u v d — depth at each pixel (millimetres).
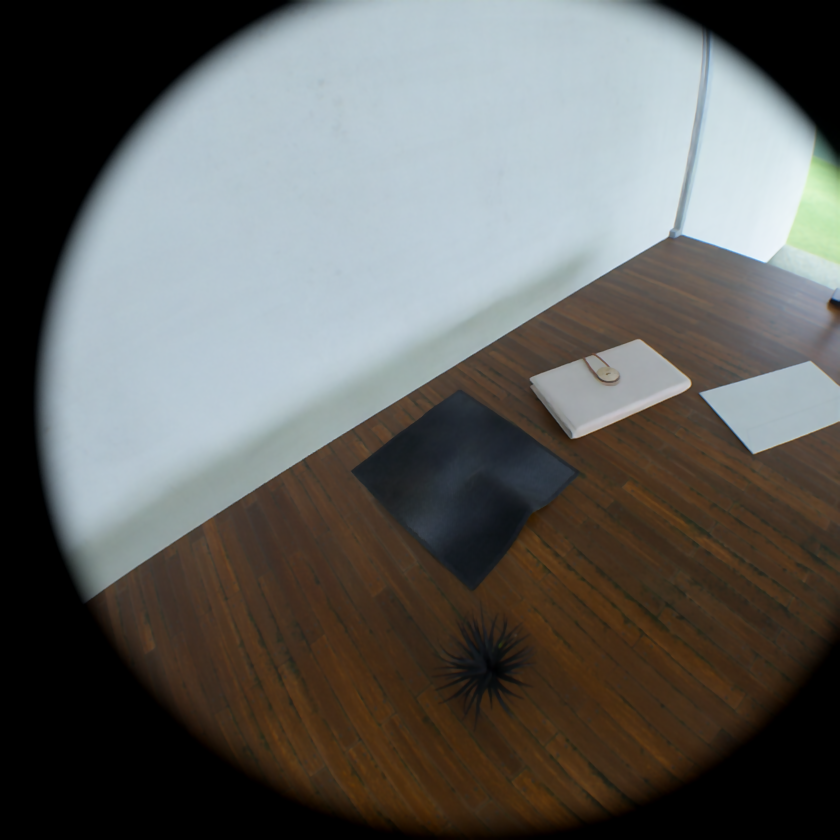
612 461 467
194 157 396
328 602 378
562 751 275
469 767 273
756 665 296
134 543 577
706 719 274
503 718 297
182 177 399
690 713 280
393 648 344
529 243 854
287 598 383
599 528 409
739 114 1209
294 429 695
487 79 582
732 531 388
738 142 1311
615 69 740
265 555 419
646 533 399
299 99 436
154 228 406
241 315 533
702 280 742
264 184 465
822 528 373
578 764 266
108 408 463
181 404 534
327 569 403
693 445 471
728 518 398
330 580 394
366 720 302
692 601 345
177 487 590
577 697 302
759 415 489
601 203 951
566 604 358
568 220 901
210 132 393
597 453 477
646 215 1126
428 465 486
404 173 584
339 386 714
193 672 330
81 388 426
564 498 438
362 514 448
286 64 402
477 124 617
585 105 744
